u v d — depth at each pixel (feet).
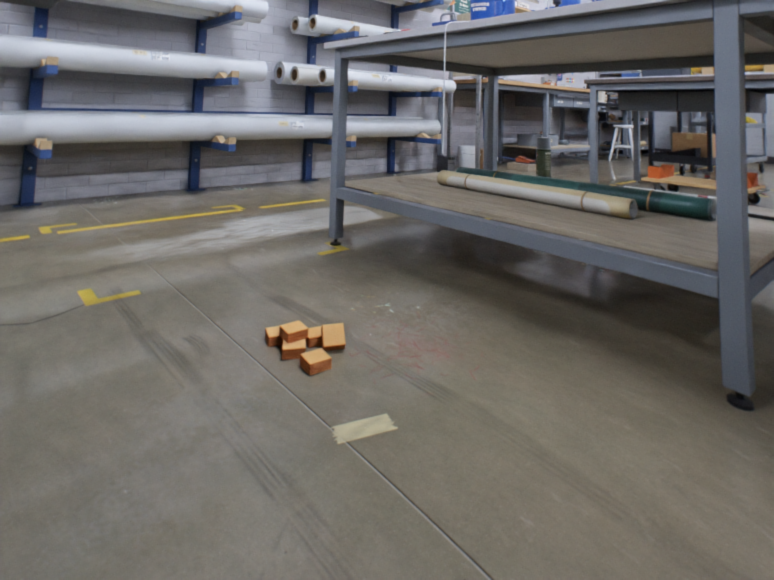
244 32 11.762
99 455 2.592
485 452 2.660
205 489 2.371
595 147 11.768
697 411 3.113
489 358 3.665
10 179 8.705
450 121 15.019
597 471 2.559
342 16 13.759
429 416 2.951
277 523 2.191
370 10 14.459
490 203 5.428
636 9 3.783
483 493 2.384
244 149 11.680
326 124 11.704
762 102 11.224
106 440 2.701
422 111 15.821
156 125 9.110
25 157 8.721
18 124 7.743
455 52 6.899
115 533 2.148
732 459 2.711
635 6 3.733
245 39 11.775
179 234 6.943
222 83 9.712
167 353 3.618
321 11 13.285
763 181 15.020
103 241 6.500
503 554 2.078
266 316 4.293
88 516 2.233
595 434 2.844
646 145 24.778
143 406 2.992
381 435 2.770
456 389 3.244
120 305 4.456
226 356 3.591
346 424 2.851
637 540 2.180
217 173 11.218
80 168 9.409
